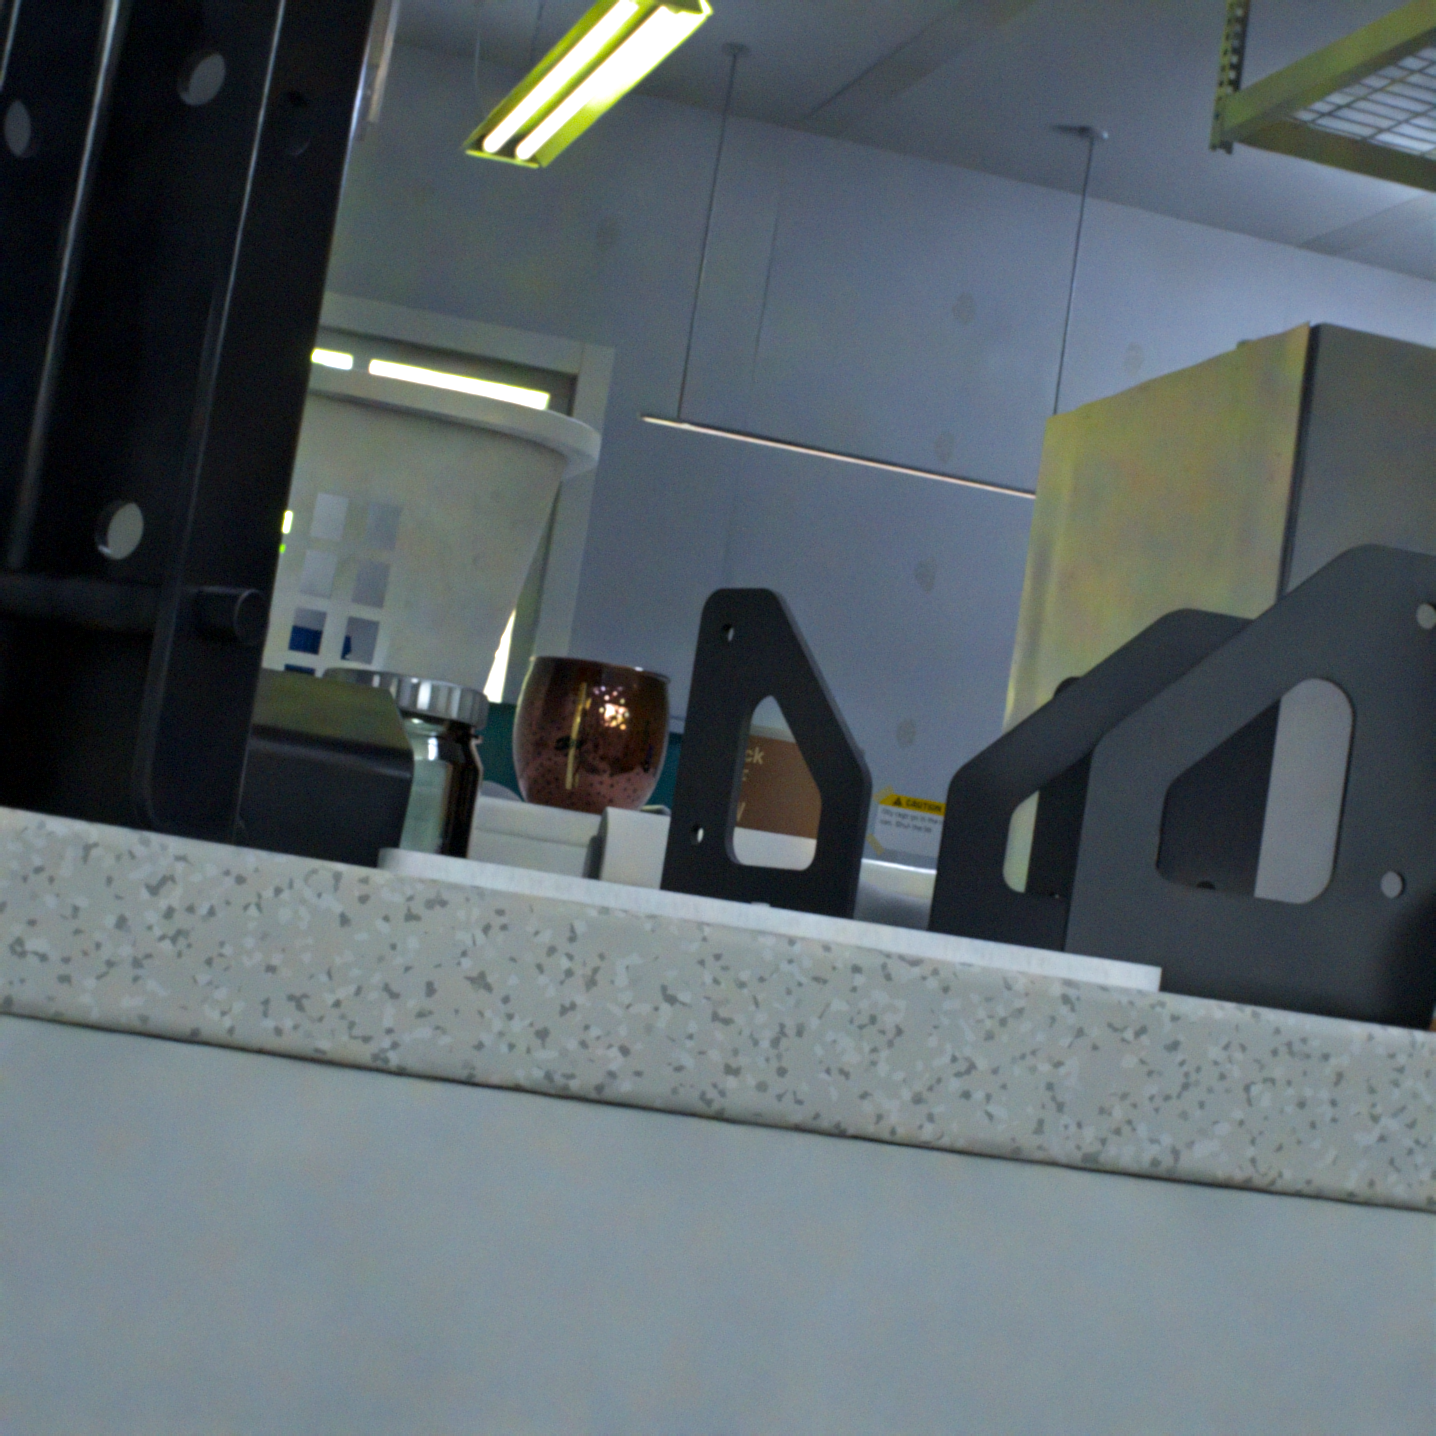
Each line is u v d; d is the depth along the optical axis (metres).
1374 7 5.518
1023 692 4.954
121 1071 0.603
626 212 6.832
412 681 1.005
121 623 0.700
